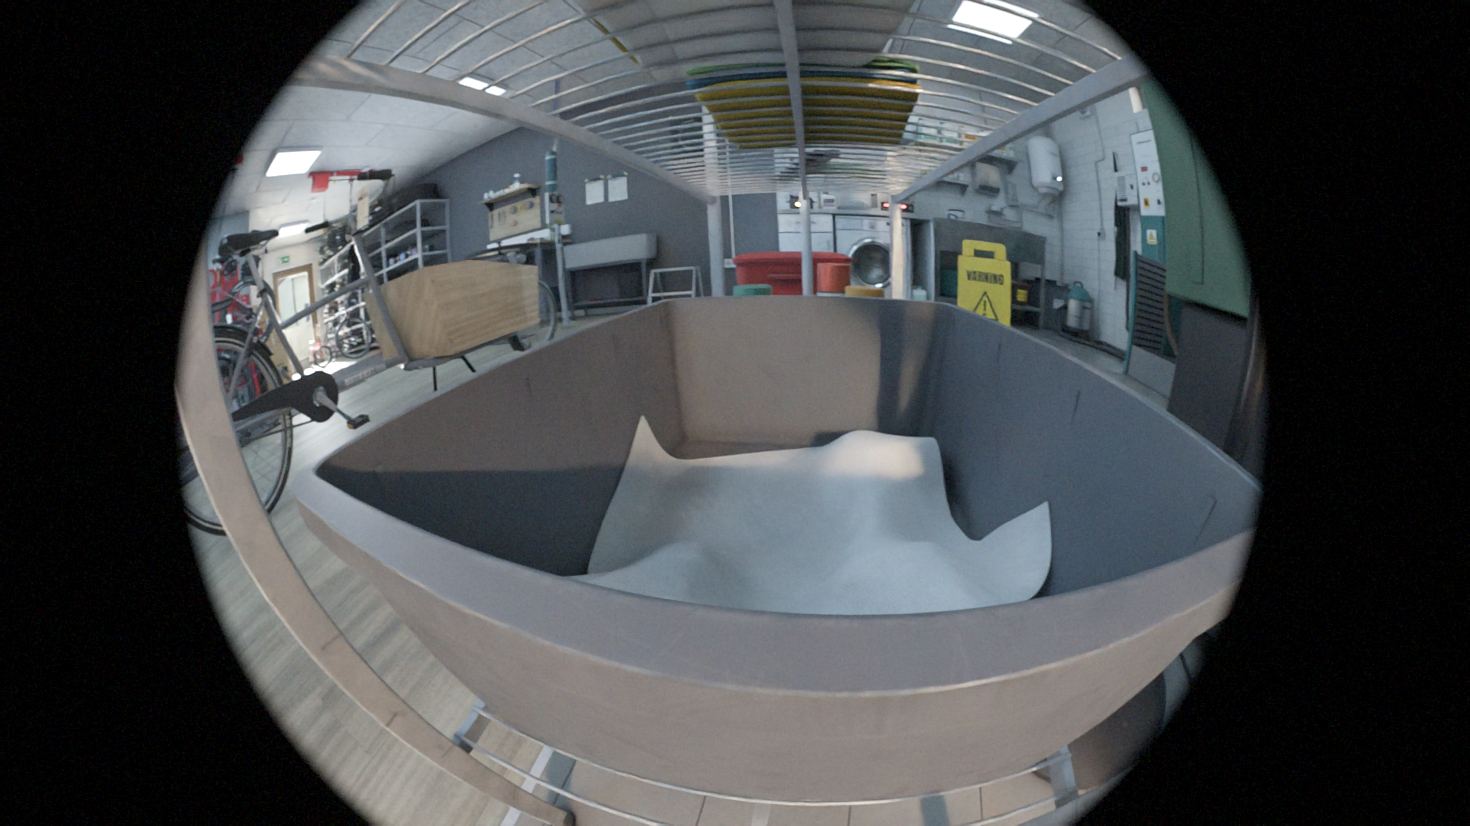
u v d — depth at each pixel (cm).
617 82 293.8
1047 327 285.4
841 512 35.0
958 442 38.6
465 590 5.4
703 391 54.8
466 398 19.3
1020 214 286.2
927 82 256.5
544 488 26.1
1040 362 22.4
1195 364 27.3
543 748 29.6
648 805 24.3
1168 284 30.5
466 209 404.7
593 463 33.0
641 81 300.4
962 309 38.7
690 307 51.5
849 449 38.3
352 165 243.0
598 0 10.5
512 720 14.7
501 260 285.9
